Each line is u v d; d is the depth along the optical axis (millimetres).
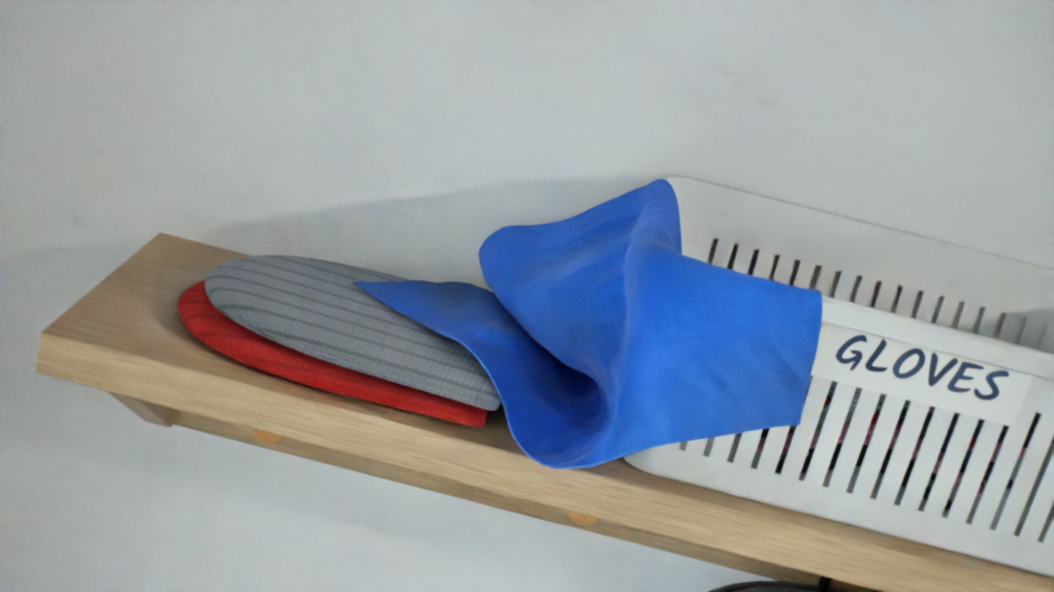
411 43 1046
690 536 900
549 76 1044
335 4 1043
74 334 908
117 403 1141
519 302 979
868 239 1038
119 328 930
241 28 1053
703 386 840
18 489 1168
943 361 864
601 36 1033
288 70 1059
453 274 1089
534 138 1056
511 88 1048
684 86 1037
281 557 1164
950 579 893
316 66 1056
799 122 1037
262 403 901
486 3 1033
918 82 1023
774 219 1040
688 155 1050
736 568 1114
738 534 897
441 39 1043
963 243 1050
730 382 847
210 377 900
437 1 1036
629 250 900
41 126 1086
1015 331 1044
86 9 1059
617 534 1114
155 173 1088
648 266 865
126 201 1096
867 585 899
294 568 1166
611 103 1045
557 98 1047
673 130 1046
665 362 838
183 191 1090
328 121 1066
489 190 1070
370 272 1039
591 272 946
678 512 897
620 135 1050
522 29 1036
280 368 907
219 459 1146
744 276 854
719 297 847
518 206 1071
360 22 1045
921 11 1009
